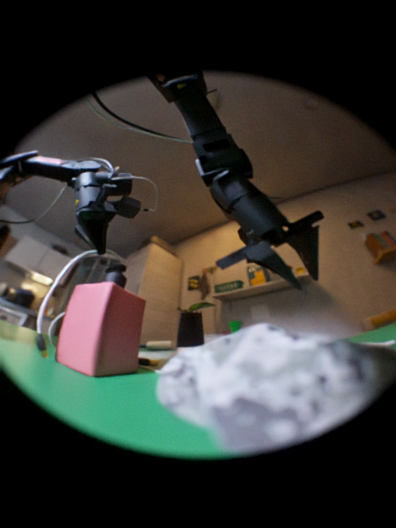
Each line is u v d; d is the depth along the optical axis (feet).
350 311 2.443
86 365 0.308
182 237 7.639
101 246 0.680
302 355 0.195
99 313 0.429
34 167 0.578
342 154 3.027
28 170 0.584
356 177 3.710
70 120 1.851
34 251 4.869
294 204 5.063
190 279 5.788
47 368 0.229
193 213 6.229
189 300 5.264
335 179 4.083
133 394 0.234
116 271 0.701
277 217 0.518
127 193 0.894
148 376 0.431
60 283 5.696
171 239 7.760
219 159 0.561
